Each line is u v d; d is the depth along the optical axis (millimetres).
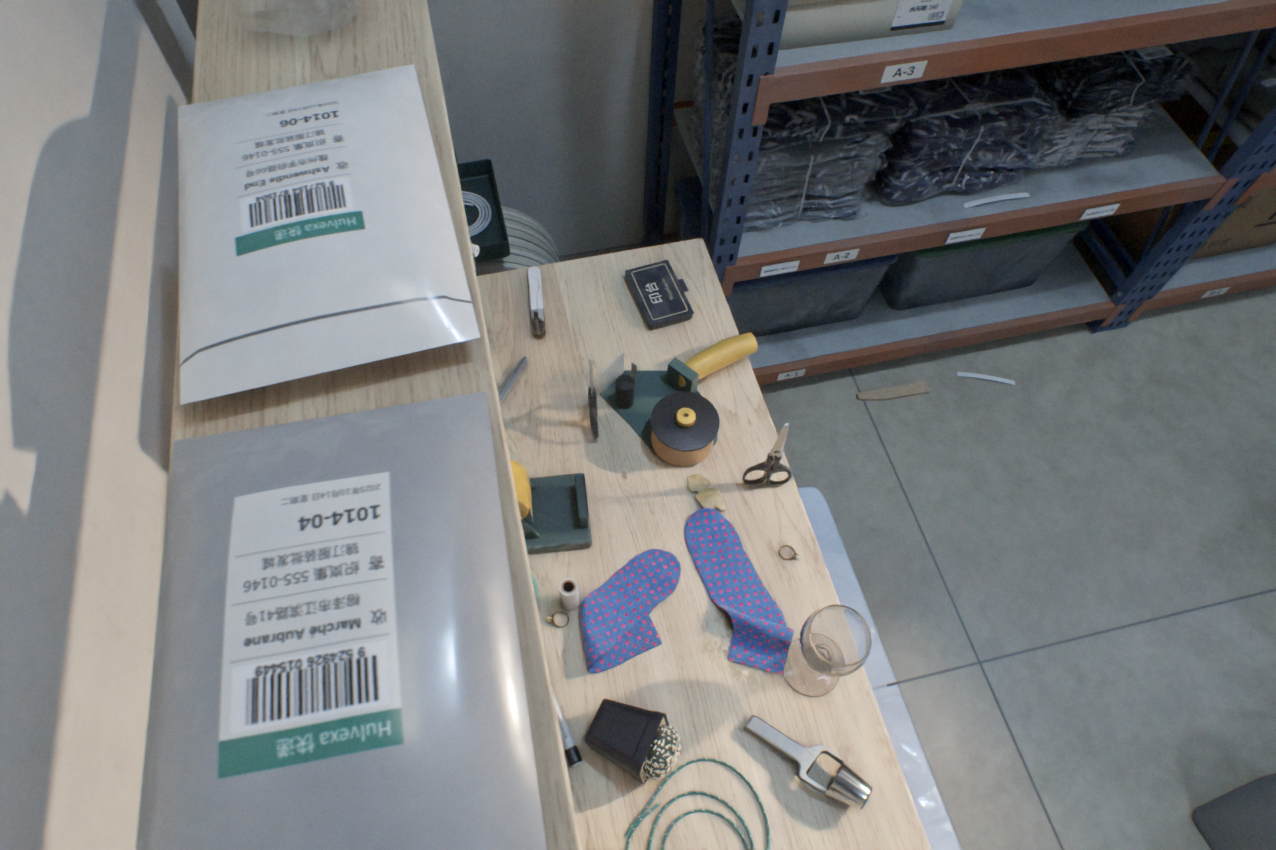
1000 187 1675
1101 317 2087
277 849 313
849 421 2025
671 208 2138
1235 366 2101
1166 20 1267
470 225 1631
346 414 438
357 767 323
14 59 522
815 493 1924
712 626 961
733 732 900
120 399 575
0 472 428
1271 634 1743
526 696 382
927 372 2098
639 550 1010
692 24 1677
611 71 1734
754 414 1110
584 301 1211
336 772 323
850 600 1791
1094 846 1538
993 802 1579
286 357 450
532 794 340
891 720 1660
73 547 481
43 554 451
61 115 569
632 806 862
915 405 2047
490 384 472
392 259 467
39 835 403
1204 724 1650
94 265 575
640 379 1137
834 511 1901
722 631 958
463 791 325
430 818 318
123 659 512
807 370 1984
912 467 1958
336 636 349
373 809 317
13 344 462
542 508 1019
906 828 848
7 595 415
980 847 1539
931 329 2020
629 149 1932
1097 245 2101
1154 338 2149
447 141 577
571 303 1209
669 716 909
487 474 414
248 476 398
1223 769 1606
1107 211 1674
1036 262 1980
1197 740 1634
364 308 457
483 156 1855
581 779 876
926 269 1895
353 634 349
